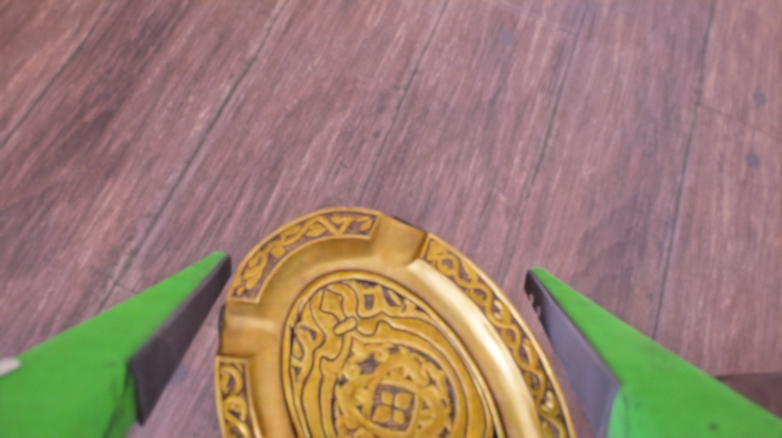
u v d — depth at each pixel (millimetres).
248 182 211
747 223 240
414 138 229
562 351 107
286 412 112
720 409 75
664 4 280
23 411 66
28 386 72
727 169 248
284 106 225
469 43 251
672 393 79
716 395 79
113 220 198
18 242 190
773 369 217
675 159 246
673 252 229
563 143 239
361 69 237
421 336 119
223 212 205
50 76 214
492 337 116
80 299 187
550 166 234
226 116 220
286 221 208
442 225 217
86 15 226
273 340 118
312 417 112
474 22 256
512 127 238
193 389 182
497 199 225
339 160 220
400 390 115
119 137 210
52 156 203
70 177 201
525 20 261
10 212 193
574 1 270
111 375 79
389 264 124
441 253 122
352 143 224
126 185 203
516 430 111
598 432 88
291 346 118
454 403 114
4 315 181
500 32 256
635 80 258
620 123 248
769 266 234
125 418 81
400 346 118
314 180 216
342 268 124
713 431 70
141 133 212
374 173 221
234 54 230
